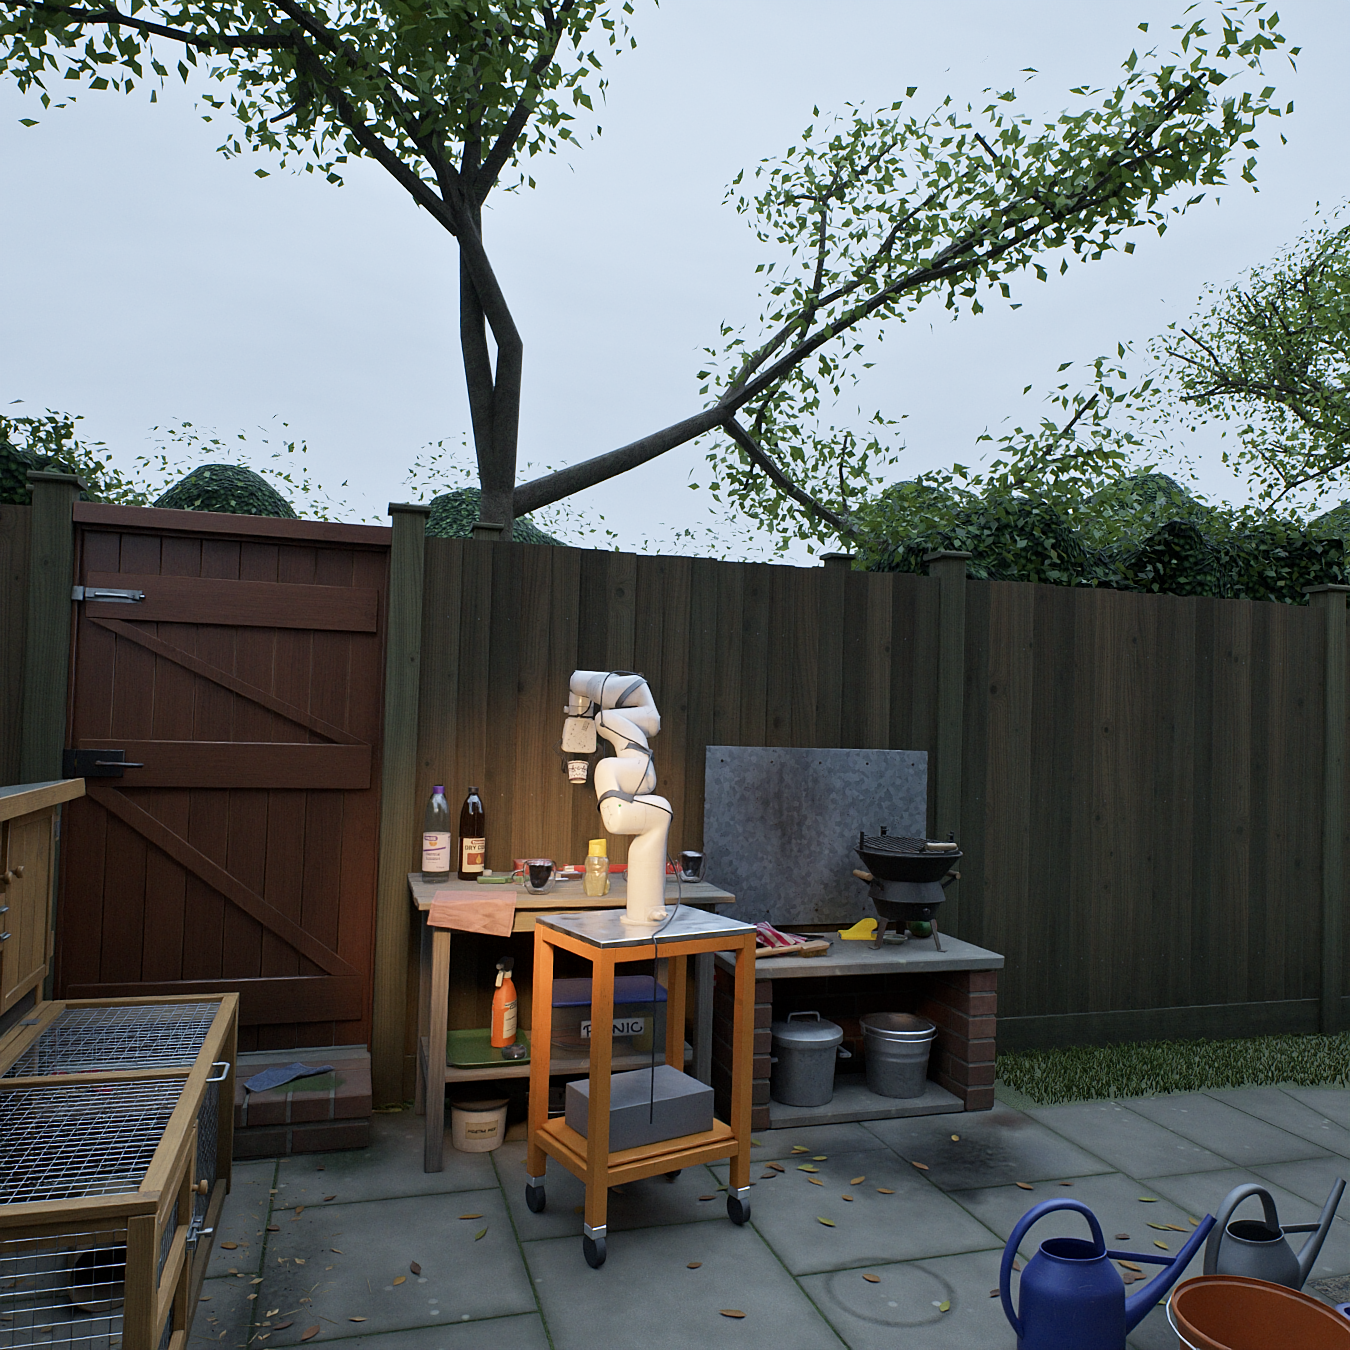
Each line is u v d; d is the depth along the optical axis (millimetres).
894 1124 3303
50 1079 2064
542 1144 2600
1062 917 4089
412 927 3378
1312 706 4485
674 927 2595
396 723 3345
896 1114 3348
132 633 3181
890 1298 2295
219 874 3237
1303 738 4459
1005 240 6143
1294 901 4431
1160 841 4238
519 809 3483
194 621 3231
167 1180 1659
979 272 6735
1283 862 4413
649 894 2618
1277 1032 4384
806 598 3801
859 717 3849
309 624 3330
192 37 5325
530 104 5717
